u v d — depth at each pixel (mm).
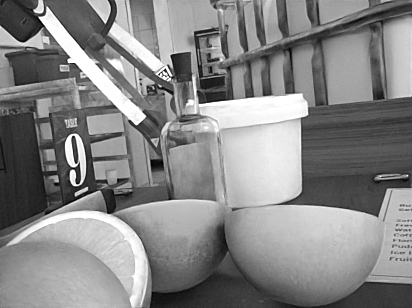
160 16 5447
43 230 216
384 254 282
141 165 4520
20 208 2241
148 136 427
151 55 512
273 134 422
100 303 161
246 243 213
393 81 784
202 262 244
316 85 1004
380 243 213
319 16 1009
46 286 154
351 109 624
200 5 6190
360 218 203
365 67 853
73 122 464
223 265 302
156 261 237
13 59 2775
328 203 421
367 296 236
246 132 417
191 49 6077
